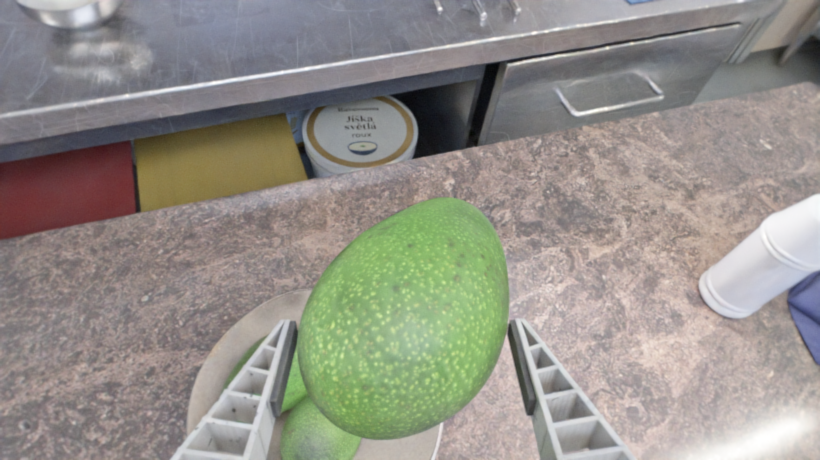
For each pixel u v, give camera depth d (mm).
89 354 505
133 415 476
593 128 757
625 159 725
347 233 614
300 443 399
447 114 947
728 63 2169
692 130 772
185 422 476
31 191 905
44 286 543
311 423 406
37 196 900
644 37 775
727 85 2085
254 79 584
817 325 588
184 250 582
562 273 605
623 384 531
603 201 676
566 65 752
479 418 499
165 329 526
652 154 735
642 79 845
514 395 515
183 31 618
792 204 700
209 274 567
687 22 764
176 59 587
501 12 697
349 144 932
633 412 515
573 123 881
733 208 687
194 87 566
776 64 2195
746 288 541
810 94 849
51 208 888
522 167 700
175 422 475
